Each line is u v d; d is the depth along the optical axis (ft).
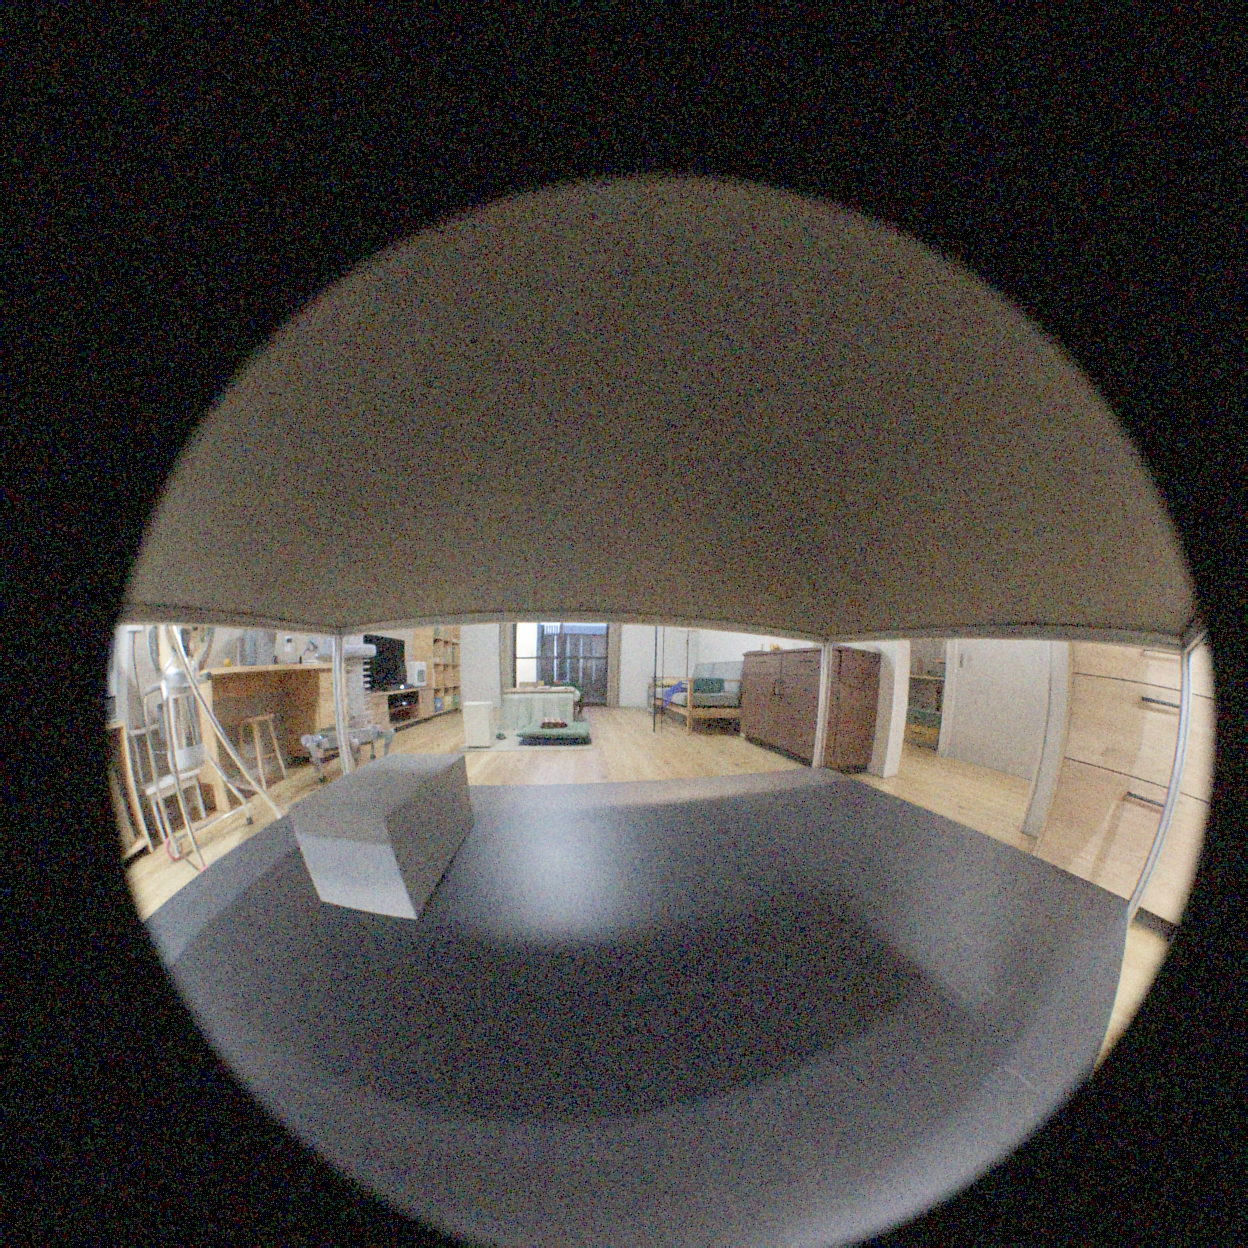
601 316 0.228
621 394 0.442
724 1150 0.317
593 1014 0.816
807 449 0.575
